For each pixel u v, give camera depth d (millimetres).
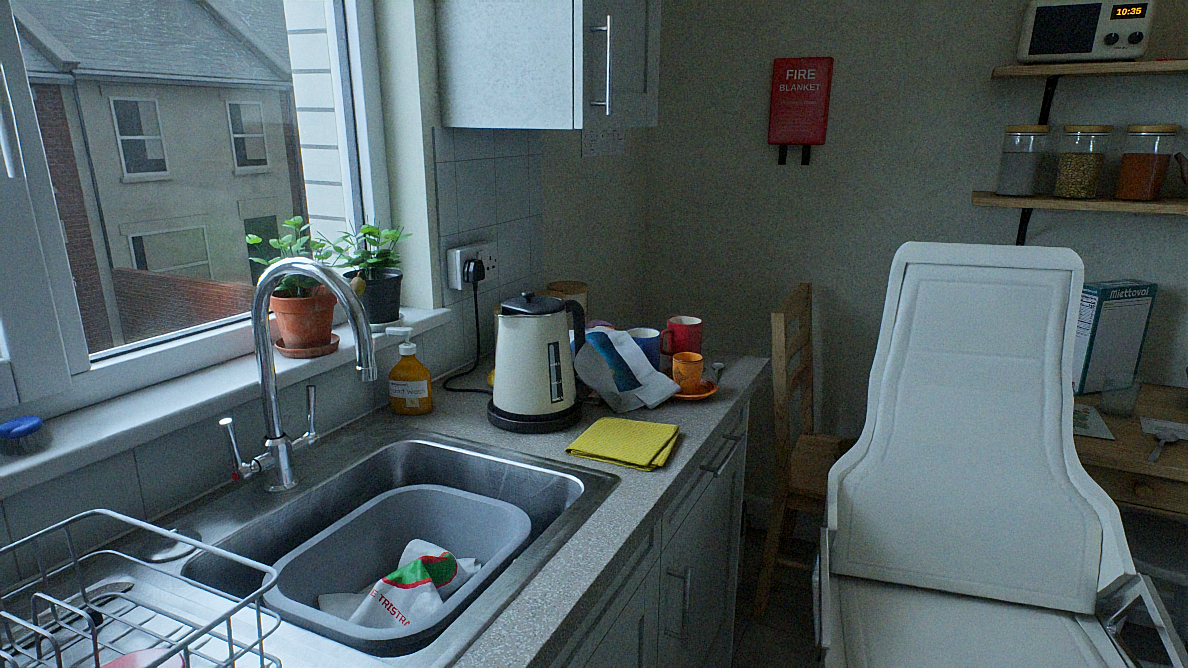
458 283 1542
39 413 969
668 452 1210
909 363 1533
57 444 909
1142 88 1883
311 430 1145
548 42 1332
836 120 2207
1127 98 1900
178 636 804
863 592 1517
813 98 2180
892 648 1354
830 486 1522
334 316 1409
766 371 1693
